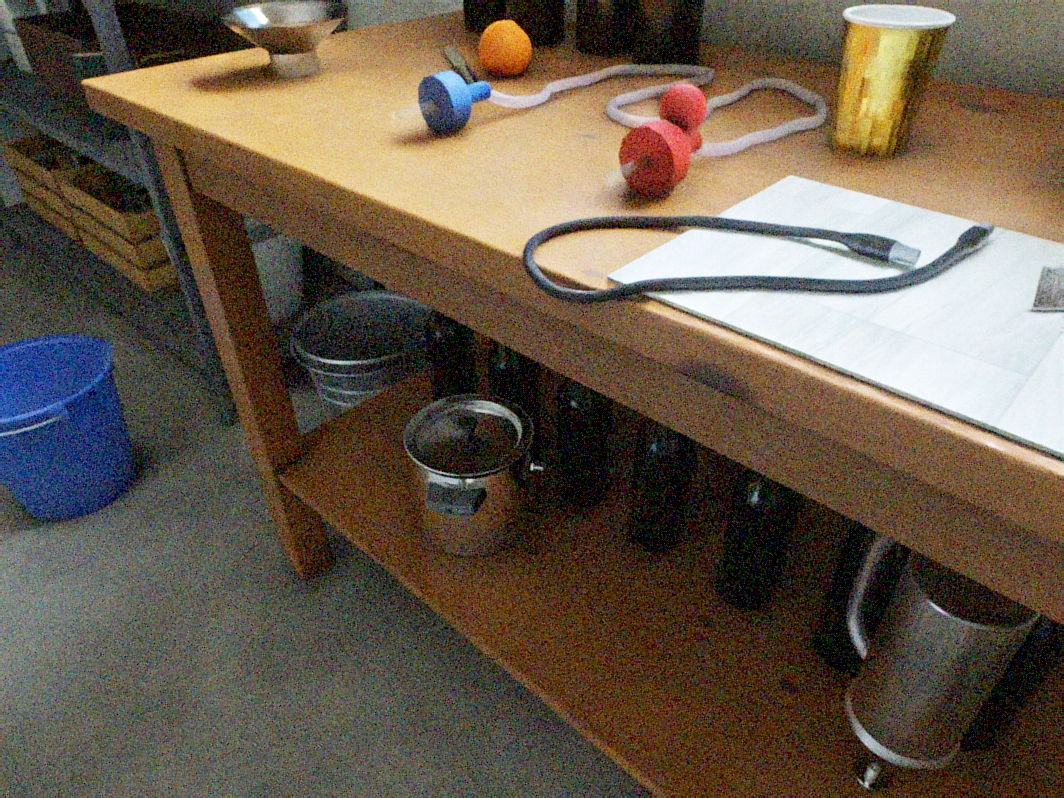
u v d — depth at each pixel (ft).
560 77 2.630
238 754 3.400
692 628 2.933
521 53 2.571
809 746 2.544
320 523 4.077
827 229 1.470
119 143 4.750
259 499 4.735
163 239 5.273
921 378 1.113
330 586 4.168
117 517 4.623
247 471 4.950
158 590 4.162
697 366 1.288
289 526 3.916
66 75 5.169
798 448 1.415
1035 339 1.195
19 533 4.525
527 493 3.273
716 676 2.762
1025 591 1.228
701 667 2.793
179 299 6.041
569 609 3.013
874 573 2.219
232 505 4.695
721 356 1.241
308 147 2.048
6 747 3.441
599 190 1.764
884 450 1.110
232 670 3.749
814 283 1.319
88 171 6.490
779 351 1.196
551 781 3.283
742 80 2.563
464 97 2.051
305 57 2.676
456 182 1.819
